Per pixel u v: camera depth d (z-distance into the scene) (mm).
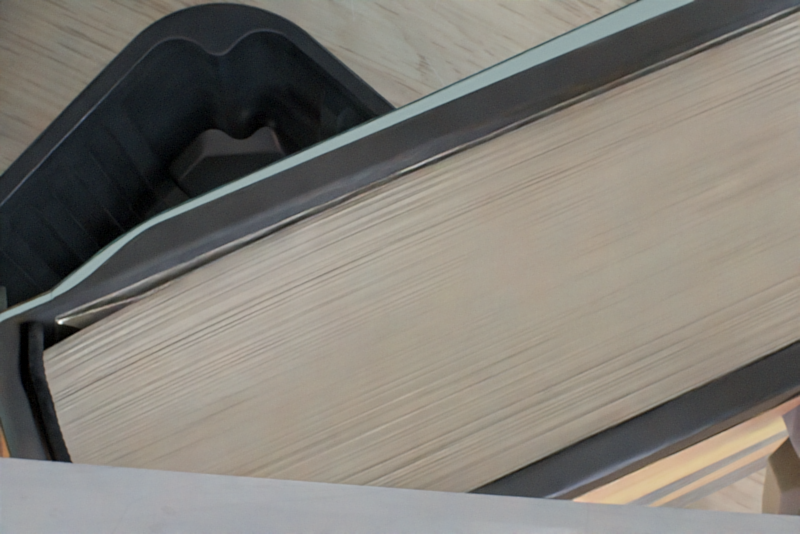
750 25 170
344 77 620
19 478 122
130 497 120
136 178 677
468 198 164
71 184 643
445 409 160
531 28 700
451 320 161
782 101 169
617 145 167
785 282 166
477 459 159
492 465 159
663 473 181
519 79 163
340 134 160
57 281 678
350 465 158
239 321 159
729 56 169
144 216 692
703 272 165
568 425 161
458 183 164
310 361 159
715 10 167
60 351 157
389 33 701
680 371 163
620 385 162
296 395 159
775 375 161
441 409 160
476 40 700
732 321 165
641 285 164
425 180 164
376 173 161
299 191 159
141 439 156
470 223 163
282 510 121
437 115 162
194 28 624
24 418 152
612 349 163
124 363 157
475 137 164
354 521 120
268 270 160
